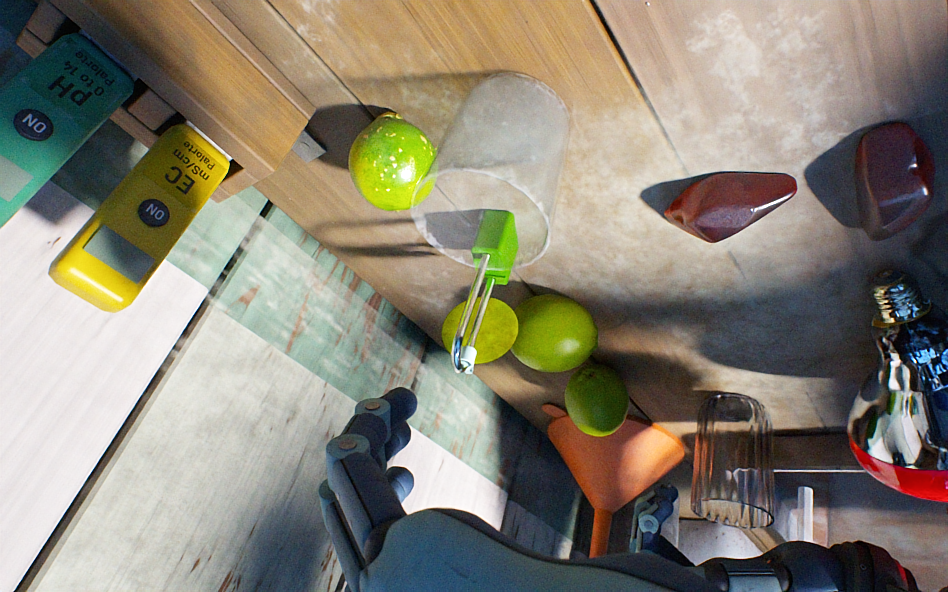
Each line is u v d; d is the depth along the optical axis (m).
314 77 0.360
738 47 0.278
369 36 0.326
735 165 0.332
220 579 0.411
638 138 0.334
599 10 0.282
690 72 0.294
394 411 0.197
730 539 0.779
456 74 0.331
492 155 0.373
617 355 0.528
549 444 0.754
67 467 0.354
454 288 0.509
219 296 0.447
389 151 0.336
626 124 0.328
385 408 0.194
